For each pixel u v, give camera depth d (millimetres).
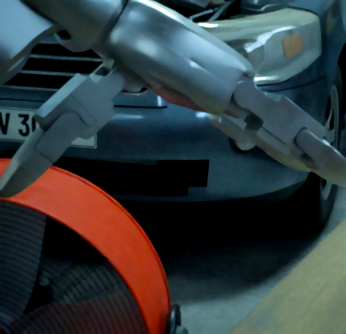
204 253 3362
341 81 3775
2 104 2919
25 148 492
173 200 2987
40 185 1690
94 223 1662
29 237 1728
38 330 1747
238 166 2940
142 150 2865
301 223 3636
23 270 1603
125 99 2855
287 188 3211
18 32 464
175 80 487
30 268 1743
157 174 2956
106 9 476
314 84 3156
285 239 3525
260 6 3524
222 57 492
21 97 2908
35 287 1831
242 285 3085
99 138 2868
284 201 3455
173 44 485
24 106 2902
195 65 487
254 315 882
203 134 2865
